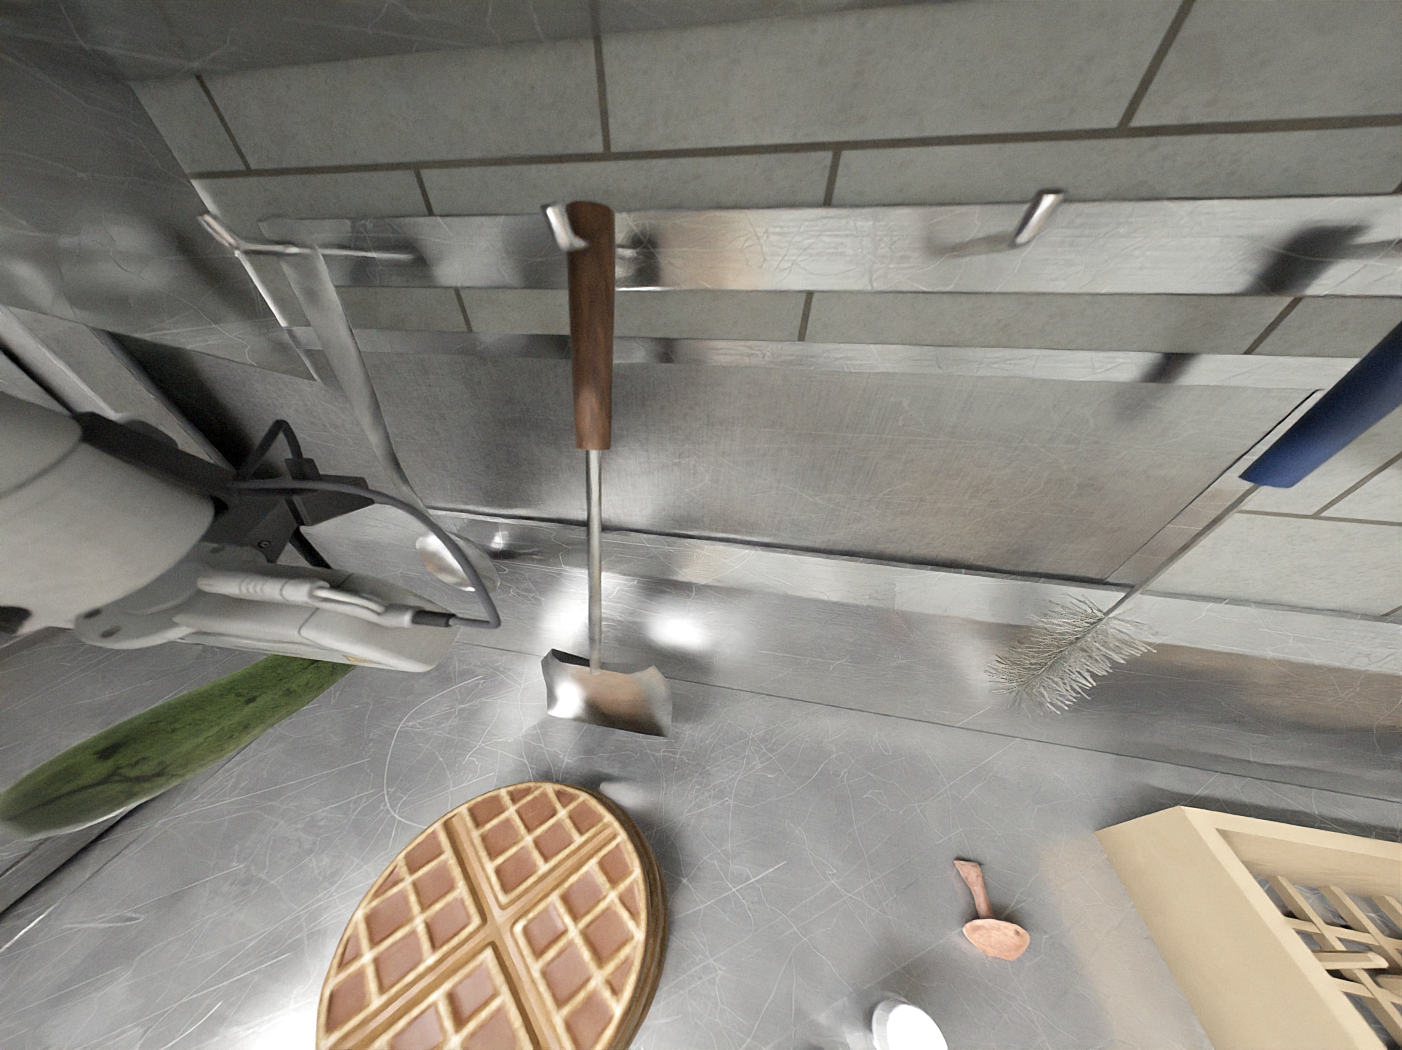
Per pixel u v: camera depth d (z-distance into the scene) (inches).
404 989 8.80
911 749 15.83
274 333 10.95
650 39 6.42
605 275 6.79
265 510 7.99
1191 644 11.32
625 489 12.89
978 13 5.68
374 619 6.54
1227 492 9.36
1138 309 7.50
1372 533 9.39
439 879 10.41
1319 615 10.61
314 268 8.00
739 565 13.21
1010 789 14.59
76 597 5.05
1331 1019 8.01
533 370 10.70
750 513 12.56
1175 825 11.18
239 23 6.09
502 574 15.53
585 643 17.97
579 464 12.56
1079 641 10.42
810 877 12.39
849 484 11.19
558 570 14.65
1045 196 4.55
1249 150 6.02
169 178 8.72
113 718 13.11
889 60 6.11
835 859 12.78
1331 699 11.63
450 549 6.45
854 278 7.65
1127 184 6.48
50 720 11.88
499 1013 8.50
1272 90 5.64
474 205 8.42
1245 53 5.48
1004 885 12.26
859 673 15.39
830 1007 10.17
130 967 10.69
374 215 8.92
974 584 12.01
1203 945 10.16
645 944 9.41
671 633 16.05
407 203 8.63
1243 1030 9.21
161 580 7.03
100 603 5.25
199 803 14.04
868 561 12.55
